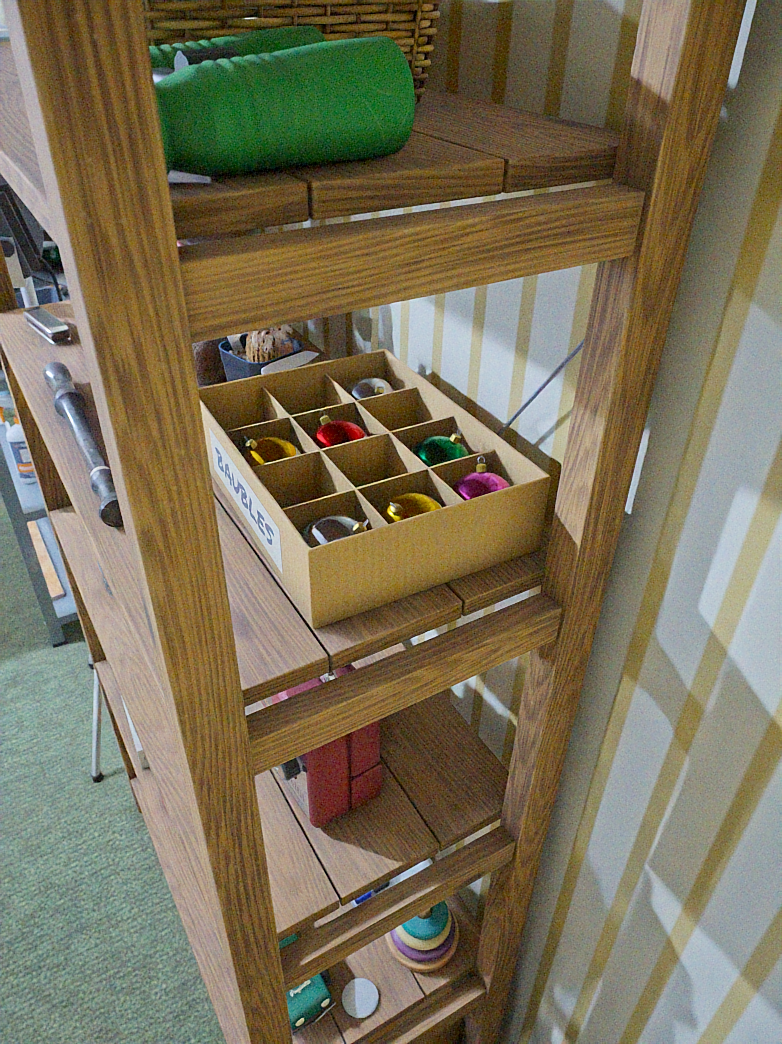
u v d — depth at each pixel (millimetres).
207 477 384
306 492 683
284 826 821
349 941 751
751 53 427
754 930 634
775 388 474
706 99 420
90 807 1800
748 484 511
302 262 355
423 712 947
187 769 498
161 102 334
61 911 1604
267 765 539
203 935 1080
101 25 266
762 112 431
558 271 608
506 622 614
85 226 296
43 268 2386
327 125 367
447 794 855
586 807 803
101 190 293
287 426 718
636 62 420
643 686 666
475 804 845
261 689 539
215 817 531
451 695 1011
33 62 262
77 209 292
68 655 2189
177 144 343
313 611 567
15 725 1988
